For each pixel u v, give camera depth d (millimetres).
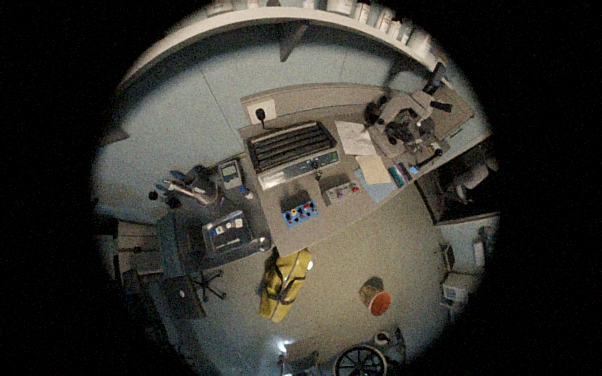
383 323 776
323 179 468
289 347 723
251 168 482
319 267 1080
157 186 465
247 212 536
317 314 893
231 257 461
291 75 341
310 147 432
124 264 303
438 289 814
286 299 718
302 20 102
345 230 1213
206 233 473
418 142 593
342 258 1109
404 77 406
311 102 453
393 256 1088
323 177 472
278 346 725
